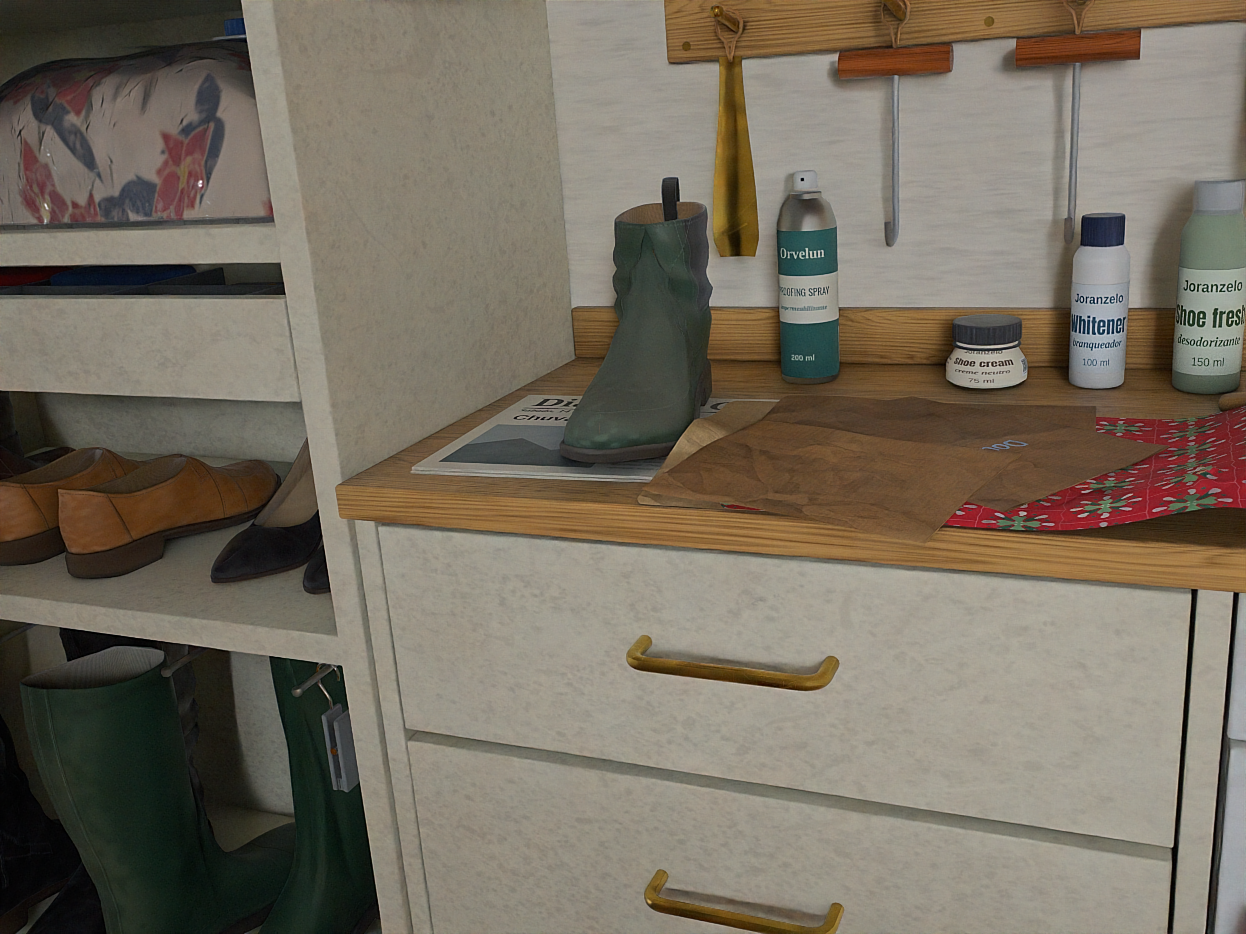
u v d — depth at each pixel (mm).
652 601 826
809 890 848
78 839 1193
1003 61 1022
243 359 897
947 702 767
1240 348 941
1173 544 672
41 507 1148
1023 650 738
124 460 1253
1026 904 788
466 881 969
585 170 1191
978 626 744
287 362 883
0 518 1127
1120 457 803
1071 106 968
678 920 900
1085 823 756
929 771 786
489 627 885
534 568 854
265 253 864
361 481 884
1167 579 677
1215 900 755
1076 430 860
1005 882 789
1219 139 979
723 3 1076
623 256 957
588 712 874
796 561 778
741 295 1169
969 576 737
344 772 1084
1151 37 976
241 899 1365
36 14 1145
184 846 1268
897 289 1111
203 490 1182
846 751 804
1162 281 1026
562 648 866
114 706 1161
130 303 922
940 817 804
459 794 944
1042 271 1060
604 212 1196
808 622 787
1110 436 842
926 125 1060
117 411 1501
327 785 1301
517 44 1102
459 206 1026
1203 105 976
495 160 1077
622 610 837
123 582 1088
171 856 1249
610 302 1223
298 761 1290
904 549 730
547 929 951
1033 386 1009
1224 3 935
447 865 971
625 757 874
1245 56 955
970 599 741
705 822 864
